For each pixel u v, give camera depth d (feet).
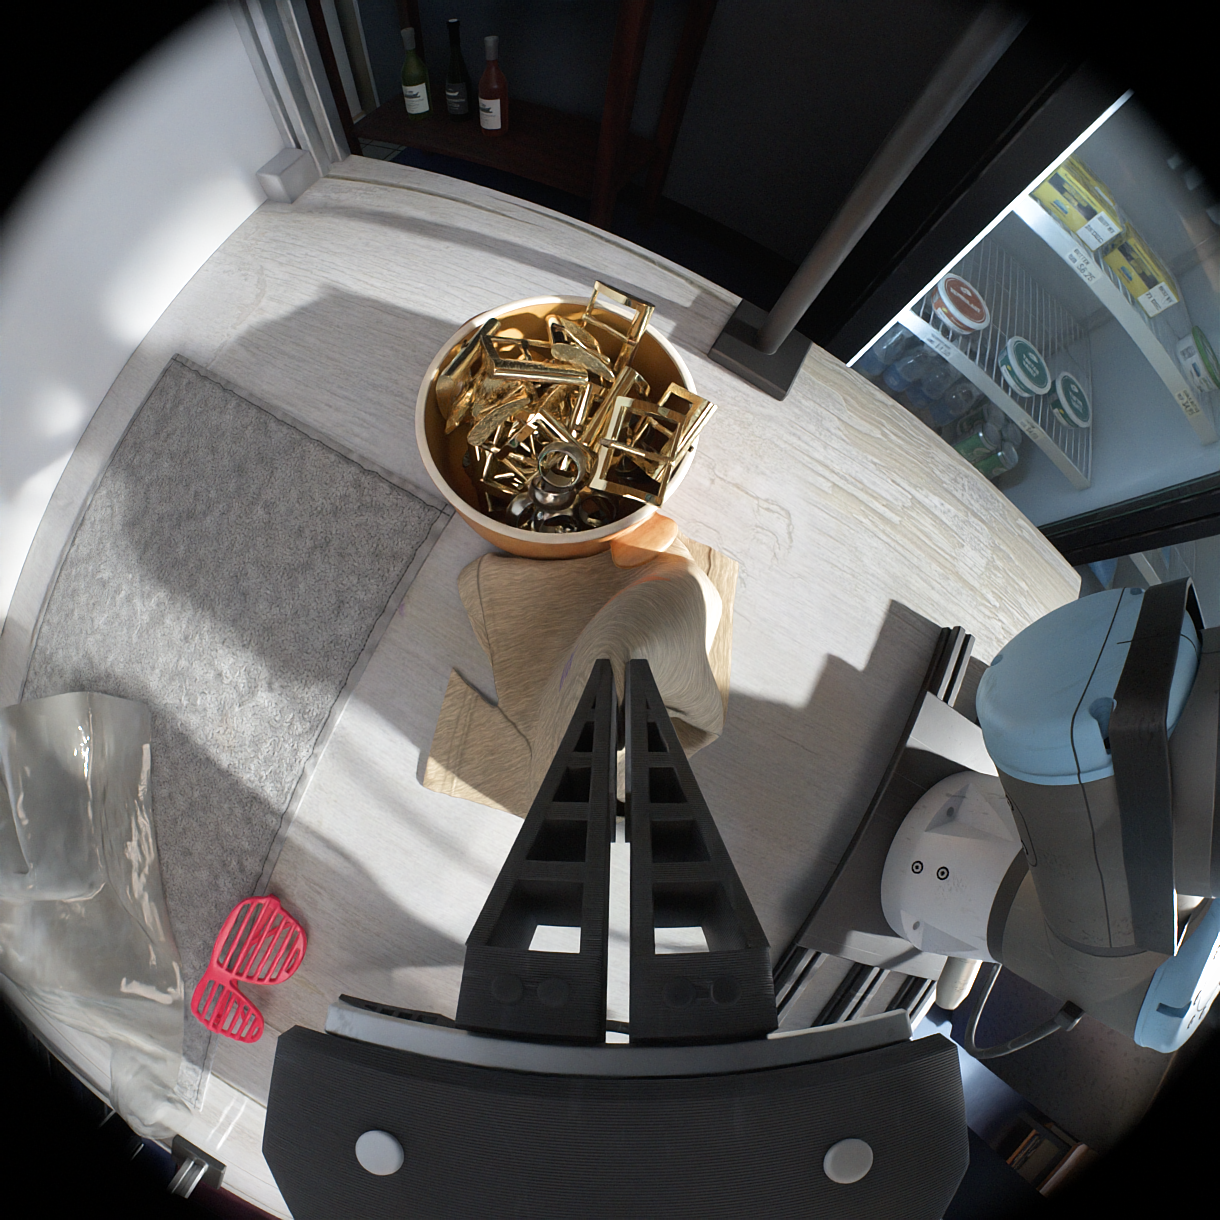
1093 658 0.372
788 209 3.469
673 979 0.179
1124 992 0.310
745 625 0.968
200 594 0.816
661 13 1.996
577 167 3.057
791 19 1.713
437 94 3.015
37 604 0.741
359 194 0.958
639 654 0.406
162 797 0.757
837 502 1.024
